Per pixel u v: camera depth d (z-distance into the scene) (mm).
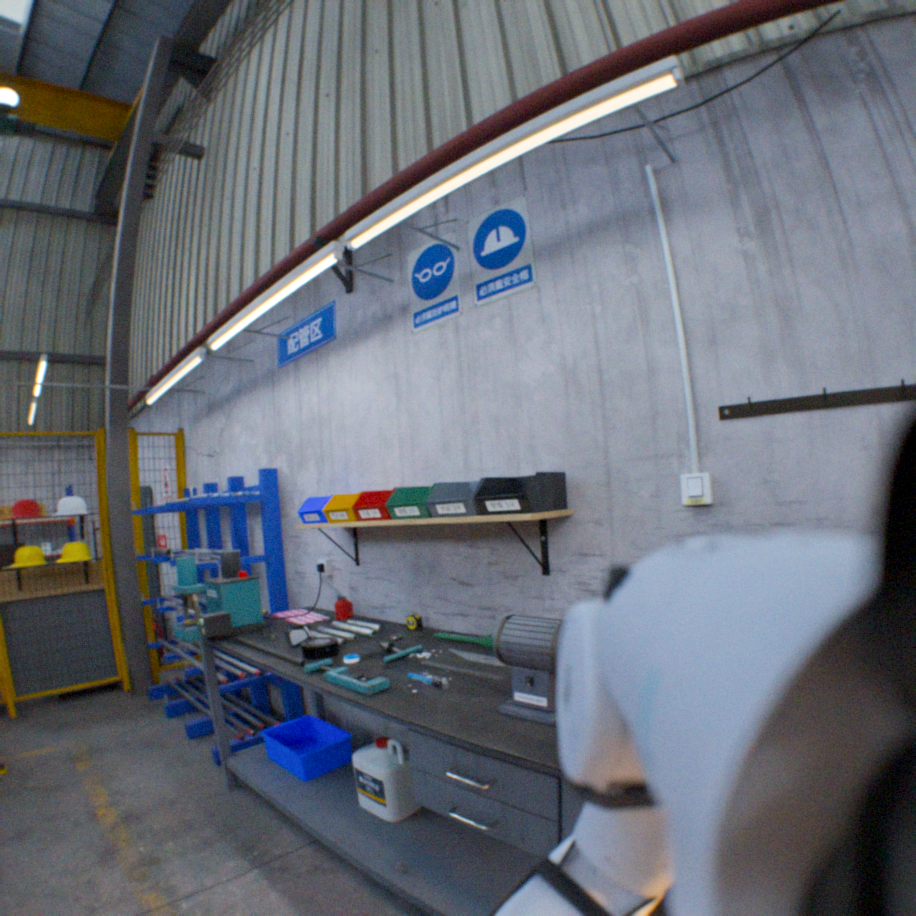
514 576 1810
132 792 2076
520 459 1760
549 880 328
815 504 1137
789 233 1094
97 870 1448
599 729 199
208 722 2853
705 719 91
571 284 1567
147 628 3725
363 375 2308
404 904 1437
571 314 1579
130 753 2500
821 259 1050
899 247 906
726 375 1271
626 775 208
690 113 1208
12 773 2056
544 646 1079
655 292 1381
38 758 2280
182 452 4030
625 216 1410
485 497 1547
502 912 314
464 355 1895
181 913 1306
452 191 1872
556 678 1116
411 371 2093
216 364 3494
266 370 2949
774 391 1186
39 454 5634
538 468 1713
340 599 2342
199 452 3786
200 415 3744
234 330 2315
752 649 88
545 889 325
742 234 1182
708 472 1331
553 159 1551
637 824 240
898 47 750
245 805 2061
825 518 1121
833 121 940
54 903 1209
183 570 1991
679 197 1285
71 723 2839
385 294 2177
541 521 1715
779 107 1029
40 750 2383
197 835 1787
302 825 1707
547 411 1673
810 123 984
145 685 3514
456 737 1057
